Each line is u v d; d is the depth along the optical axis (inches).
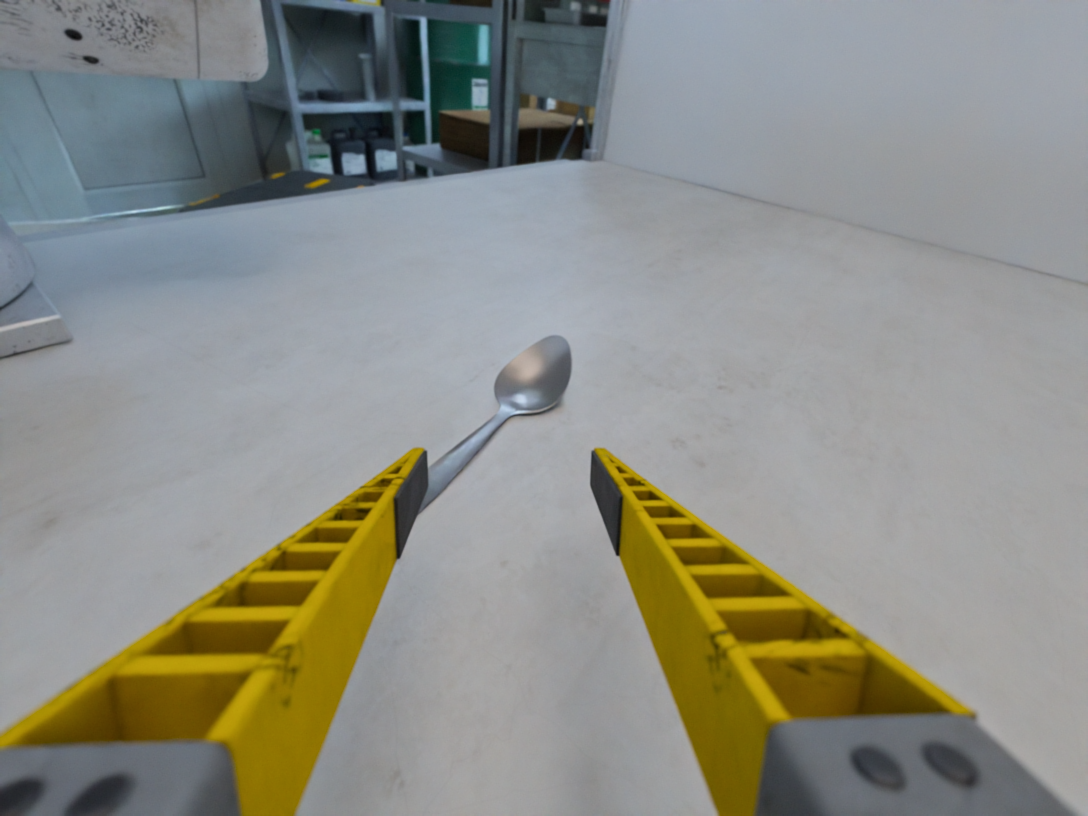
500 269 17.46
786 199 28.82
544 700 6.25
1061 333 17.41
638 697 6.38
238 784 2.06
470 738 5.84
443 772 5.55
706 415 11.51
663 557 3.62
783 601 3.06
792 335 15.33
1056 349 16.28
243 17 9.43
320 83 107.91
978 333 16.75
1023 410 12.98
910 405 12.67
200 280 14.69
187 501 8.21
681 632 3.22
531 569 7.76
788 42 25.74
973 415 12.56
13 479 8.25
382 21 111.81
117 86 85.35
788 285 18.77
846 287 19.16
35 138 80.27
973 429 12.05
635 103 32.27
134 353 11.43
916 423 12.03
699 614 2.93
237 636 2.82
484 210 23.01
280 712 2.43
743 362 13.68
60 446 8.93
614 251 20.08
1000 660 7.24
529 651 6.73
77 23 8.69
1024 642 7.52
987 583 8.35
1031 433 12.14
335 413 10.36
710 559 3.84
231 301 13.83
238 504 8.26
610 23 30.47
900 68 23.38
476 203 23.82
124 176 91.39
